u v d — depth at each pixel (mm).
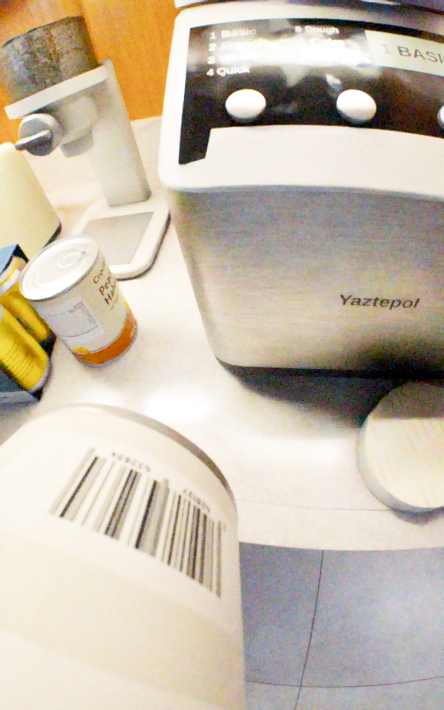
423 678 517
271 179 130
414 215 128
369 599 753
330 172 125
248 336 232
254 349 245
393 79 114
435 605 677
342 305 190
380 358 232
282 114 127
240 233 157
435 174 115
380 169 120
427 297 170
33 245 445
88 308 268
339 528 210
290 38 122
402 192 120
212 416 282
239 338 235
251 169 132
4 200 371
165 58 397
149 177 583
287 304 197
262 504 232
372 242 147
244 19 127
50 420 67
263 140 130
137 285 396
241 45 128
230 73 130
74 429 63
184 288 380
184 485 61
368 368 246
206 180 136
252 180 132
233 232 157
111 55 392
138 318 363
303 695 581
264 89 128
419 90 112
